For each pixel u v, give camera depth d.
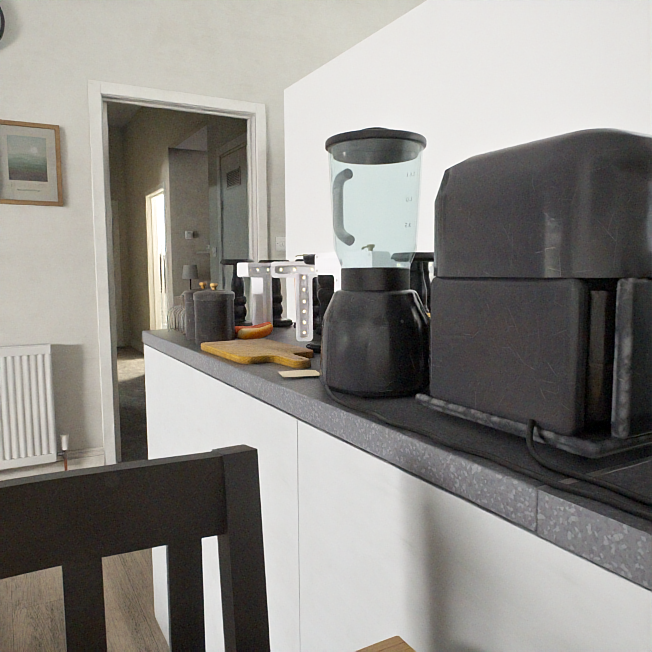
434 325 0.694
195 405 1.314
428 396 0.717
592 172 0.516
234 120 4.487
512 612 0.504
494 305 0.608
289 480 0.893
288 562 0.913
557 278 0.543
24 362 2.840
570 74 1.257
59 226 2.957
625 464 0.530
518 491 0.491
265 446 0.969
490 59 1.453
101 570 0.505
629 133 0.532
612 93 1.175
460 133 1.560
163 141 6.357
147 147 7.020
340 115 2.082
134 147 7.655
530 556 0.483
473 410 0.648
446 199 0.661
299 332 1.464
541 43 1.317
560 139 0.548
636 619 0.403
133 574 2.096
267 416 0.955
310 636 0.858
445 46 1.592
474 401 0.642
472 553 0.545
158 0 3.103
